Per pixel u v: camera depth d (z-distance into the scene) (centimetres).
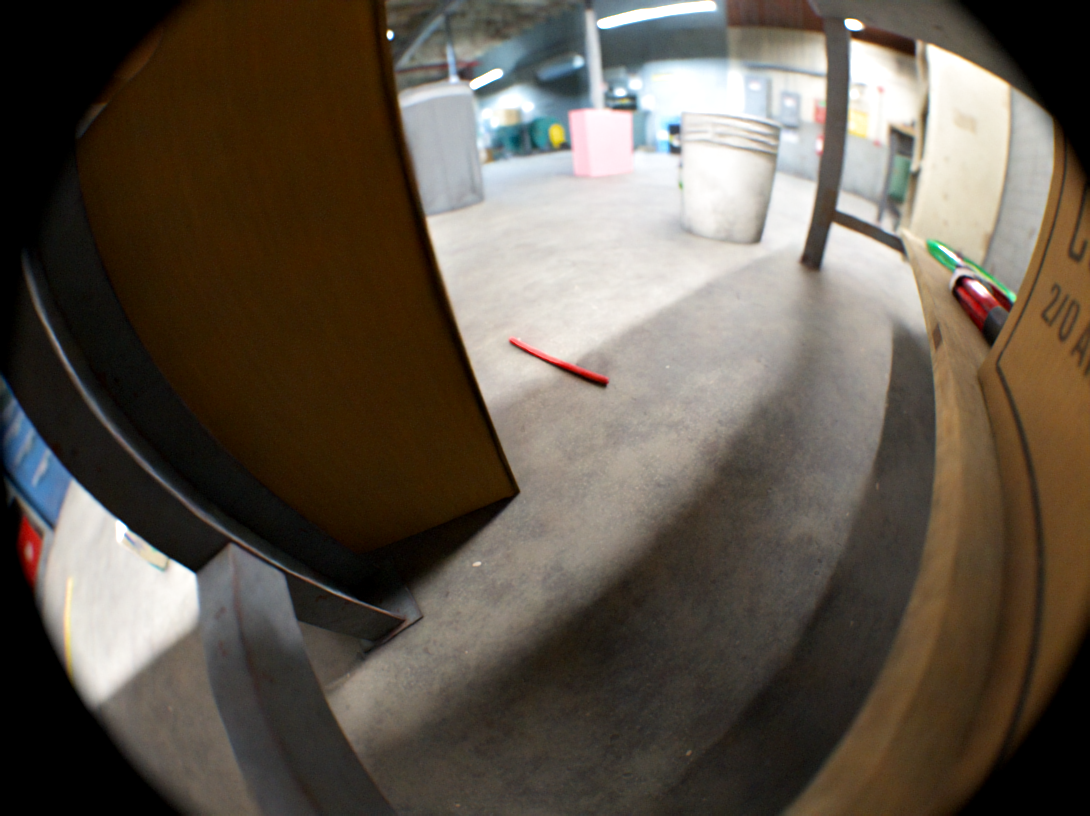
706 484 28.8
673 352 42.9
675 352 42.9
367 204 10.5
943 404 9.1
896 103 161.2
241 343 10.7
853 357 40.0
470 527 27.7
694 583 22.5
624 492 29.2
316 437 16.3
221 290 8.7
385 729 14.2
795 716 12.7
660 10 242.2
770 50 251.3
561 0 322.9
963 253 55.2
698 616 20.6
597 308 52.6
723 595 21.4
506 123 495.0
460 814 9.3
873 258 79.3
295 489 17.5
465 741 14.4
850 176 324.3
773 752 11.0
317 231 10.1
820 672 14.7
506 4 345.8
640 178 178.6
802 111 308.3
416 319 15.3
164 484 5.4
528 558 25.4
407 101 91.1
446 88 92.4
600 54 476.9
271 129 5.9
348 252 11.4
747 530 25.0
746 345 43.2
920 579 5.2
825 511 24.6
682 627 20.2
